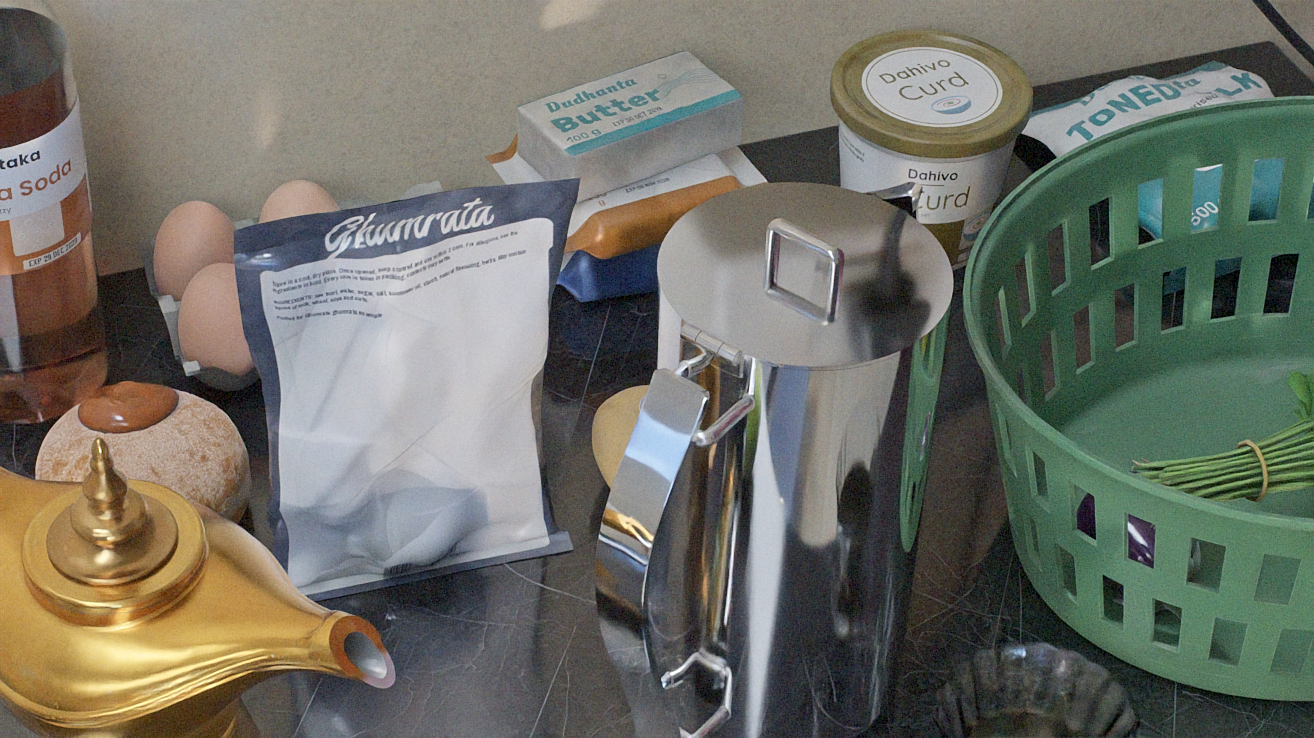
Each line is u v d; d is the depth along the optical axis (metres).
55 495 0.929
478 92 1.262
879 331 0.902
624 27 1.271
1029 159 1.338
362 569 1.088
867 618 0.979
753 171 1.239
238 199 1.248
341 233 0.981
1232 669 1.036
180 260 1.176
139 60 1.179
